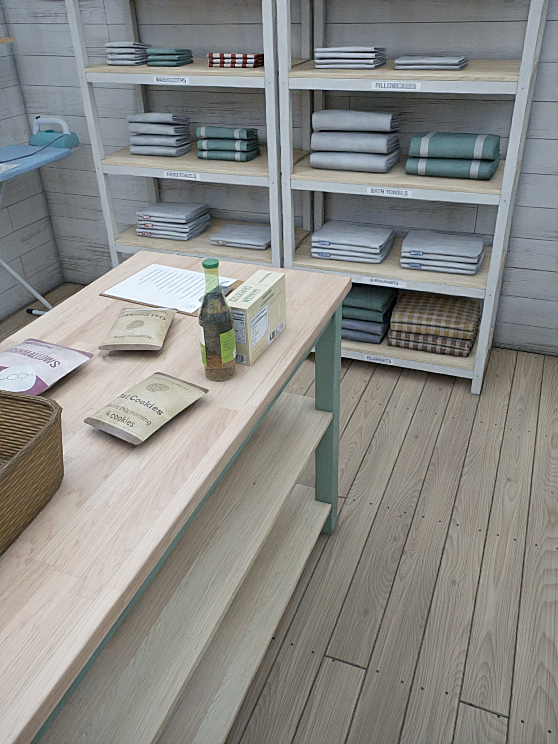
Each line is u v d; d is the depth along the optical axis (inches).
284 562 74.42
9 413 42.26
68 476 42.64
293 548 76.17
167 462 43.52
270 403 54.93
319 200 122.02
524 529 85.10
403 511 88.50
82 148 137.79
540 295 117.23
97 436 46.23
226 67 104.29
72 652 31.59
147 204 138.75
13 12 128.17
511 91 87.19
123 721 44.80
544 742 62.14
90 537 37.95
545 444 99.81
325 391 73.68
